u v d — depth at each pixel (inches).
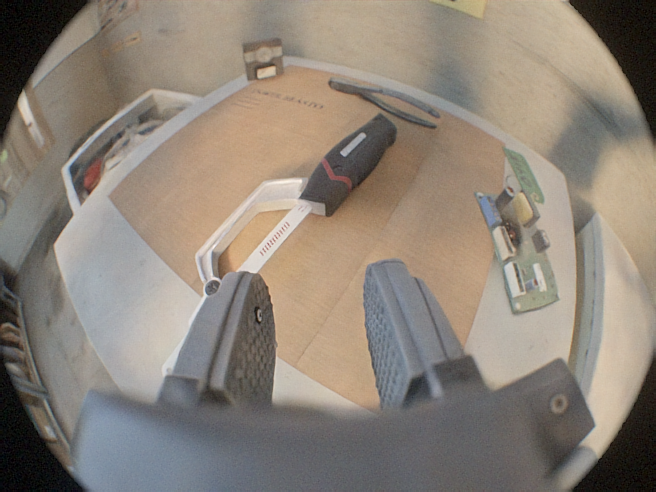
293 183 8.24
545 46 7.19
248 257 7.10
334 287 7.12
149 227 7.97
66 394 25.15
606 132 7.51
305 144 10.12
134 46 28.39
